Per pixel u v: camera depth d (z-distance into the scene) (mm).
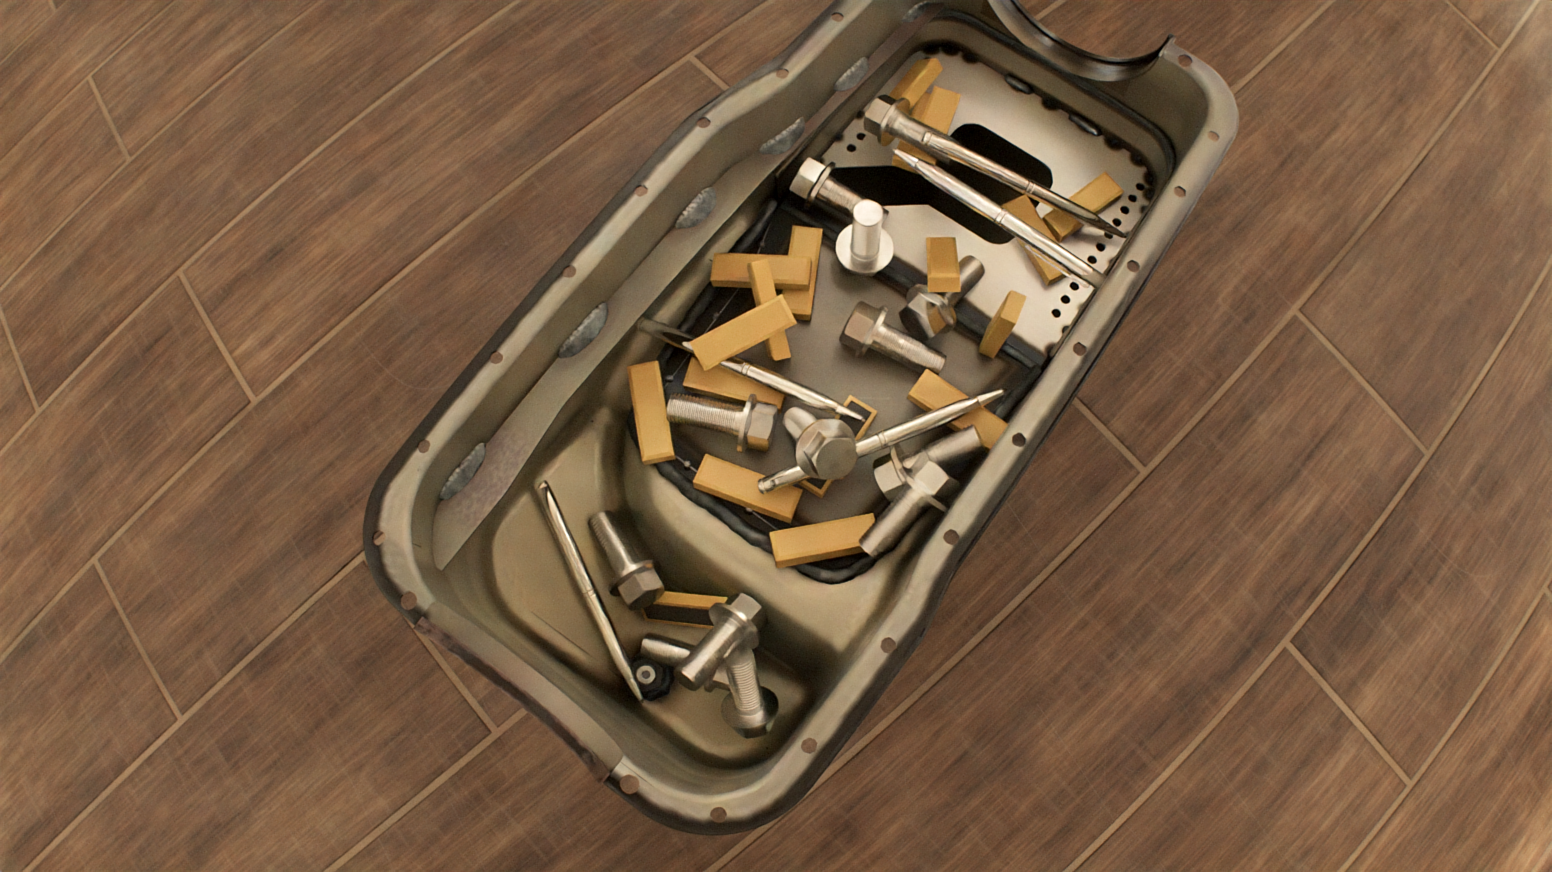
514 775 598
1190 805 579
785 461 546
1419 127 731
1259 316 680
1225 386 665
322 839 584
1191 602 620
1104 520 639
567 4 780
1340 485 639
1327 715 591
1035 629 619
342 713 611
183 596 636
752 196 585
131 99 779
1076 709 602
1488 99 742
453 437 461
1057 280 573
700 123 738
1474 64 754
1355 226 701
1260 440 652
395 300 701
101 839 578
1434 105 738
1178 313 682
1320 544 627
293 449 669
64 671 618
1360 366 666
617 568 545
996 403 553
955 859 576
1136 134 582
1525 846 547
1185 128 540
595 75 755
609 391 573
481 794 595
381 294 704
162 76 785
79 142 768
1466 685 590
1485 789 564
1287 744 587
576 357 503
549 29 772
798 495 530
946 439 516
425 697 614
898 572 521
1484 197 709
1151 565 628
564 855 582
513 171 731
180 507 657
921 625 425
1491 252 693
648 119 741
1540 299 679
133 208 740
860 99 599
